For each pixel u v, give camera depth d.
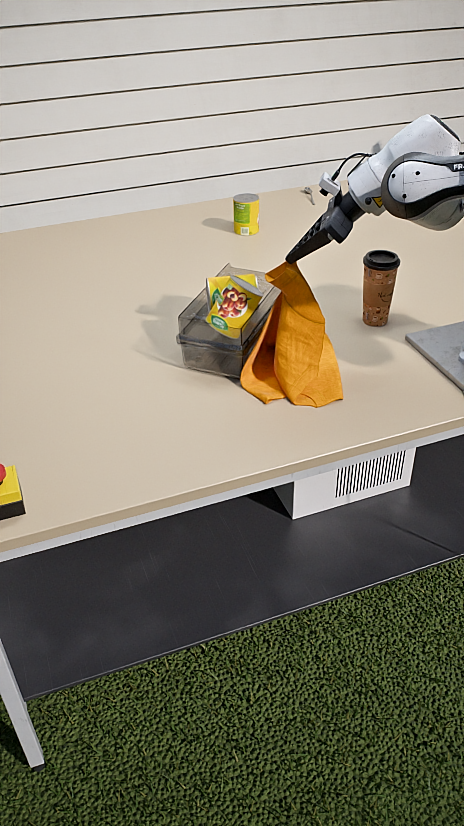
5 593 1.615
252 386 1.416
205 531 1.760
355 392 1.400
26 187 2.229
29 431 1.321
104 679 1.688
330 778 1.485
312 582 1.623
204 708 1.622
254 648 1.749
